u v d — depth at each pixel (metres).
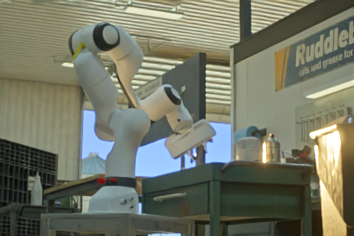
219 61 19.513
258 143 2.854
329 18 6.375
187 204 2.864
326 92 6.199
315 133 3.802
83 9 15.695
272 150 2.914
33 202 5.204
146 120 2.653
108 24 2.634
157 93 2.875
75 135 22.135
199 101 3.585
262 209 2.774
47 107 21.969
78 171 21.867
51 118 21.961
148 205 3.233
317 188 5.853
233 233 6.086
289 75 6.884
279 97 7.026
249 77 7.612
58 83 22.229
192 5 15.275
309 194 2.835
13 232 4.714
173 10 15.599
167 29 16.989
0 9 15.721
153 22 16.400
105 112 2.703
